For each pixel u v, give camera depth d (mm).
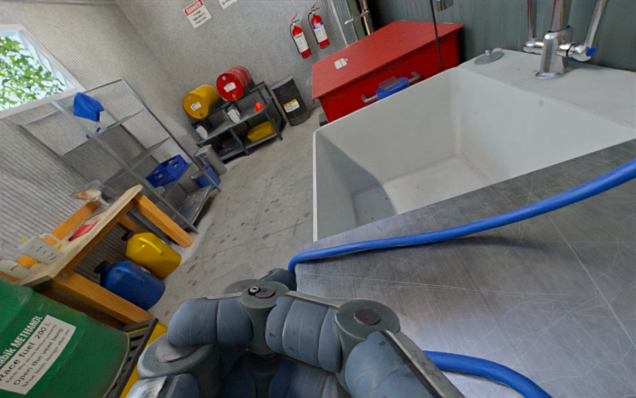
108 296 1621
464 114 764
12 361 1027
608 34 432
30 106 1921
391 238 299
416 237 285
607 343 168
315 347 54
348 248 316
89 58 2541
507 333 195
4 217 1588
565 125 422
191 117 3825
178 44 3463
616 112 355
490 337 198
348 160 905
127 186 2444
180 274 2121
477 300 221
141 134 2823
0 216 1572
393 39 1106
